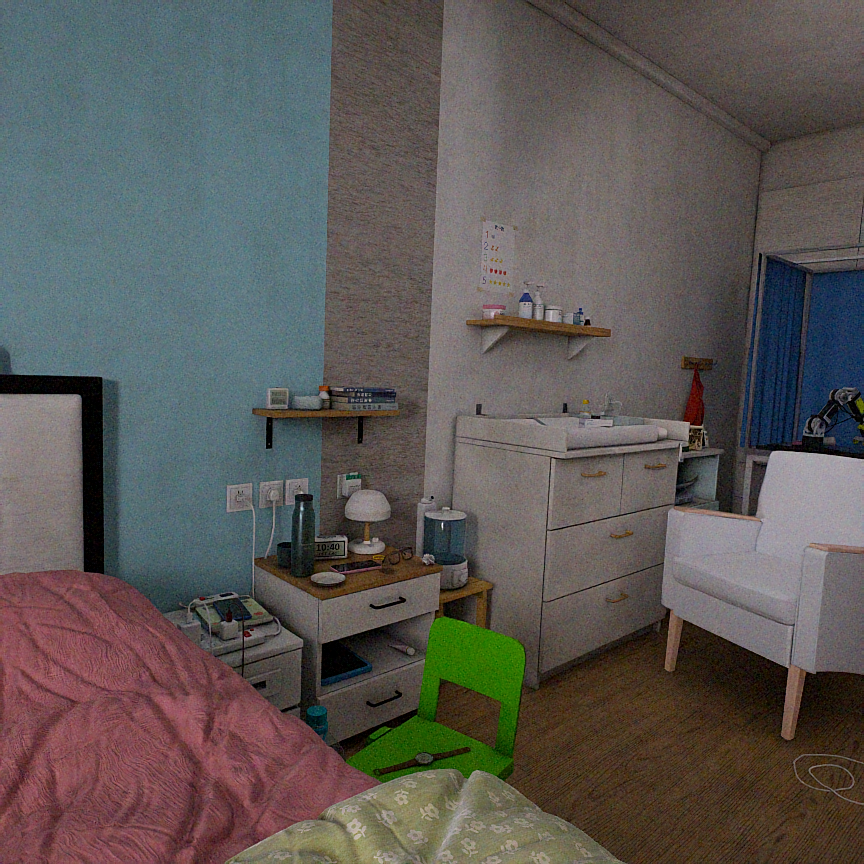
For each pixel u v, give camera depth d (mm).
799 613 2054
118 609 1358
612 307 3319
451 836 679
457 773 842
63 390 1632
